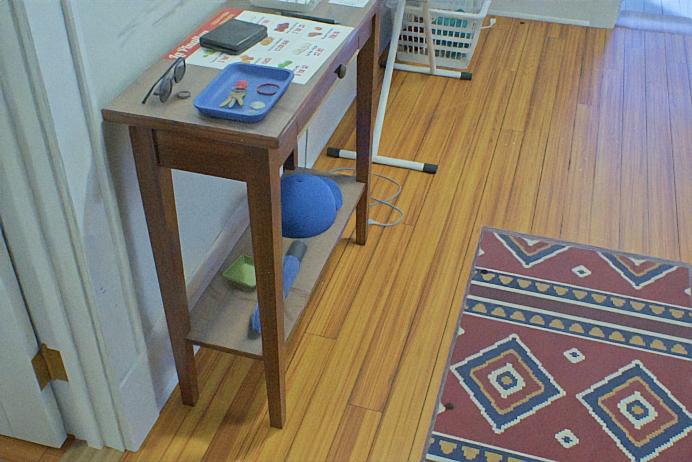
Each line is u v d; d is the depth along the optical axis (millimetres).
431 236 2307
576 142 2751
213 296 1761
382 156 2662
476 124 2846
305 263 1857
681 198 2480
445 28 3110
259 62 1445
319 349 1935
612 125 2851
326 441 1713
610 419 1763
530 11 3633
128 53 1403
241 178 1346
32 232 1328
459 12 3035
